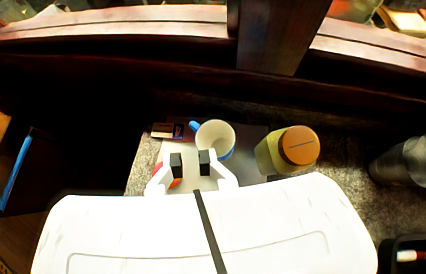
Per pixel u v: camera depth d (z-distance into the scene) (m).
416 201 0.301
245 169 0.442
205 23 0.364
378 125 0.359
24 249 1.126
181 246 0.079
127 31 0.394
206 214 0.090
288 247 0.074
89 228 0.086
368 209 0.332
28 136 0.618
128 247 0.078
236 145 0.474
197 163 0.469
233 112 0.509
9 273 1.009
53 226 0.084
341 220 0.076
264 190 0.103
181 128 0.506
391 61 0.257
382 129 0.371
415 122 0.341
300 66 0.340
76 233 0.082
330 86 0.318
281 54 0.285
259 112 0.466
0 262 1.058
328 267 0.058
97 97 0.841
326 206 0.086
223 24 0.355
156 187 0.119
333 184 0.097
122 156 1.440
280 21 0.227
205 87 0.476
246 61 0.328
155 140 0.516
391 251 0.229
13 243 1.155
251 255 0.074
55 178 0.772
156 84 0.495
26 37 0.504
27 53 0.541
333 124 0.421
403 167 0.261
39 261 0.065
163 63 0.402
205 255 0.076
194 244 0.080
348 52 0.281
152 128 0.520
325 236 0.073
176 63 0.393
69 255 0.071
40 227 1.219
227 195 0.104
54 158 0.753
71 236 0.080
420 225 0.271
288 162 0.280
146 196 0.108
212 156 0.143
